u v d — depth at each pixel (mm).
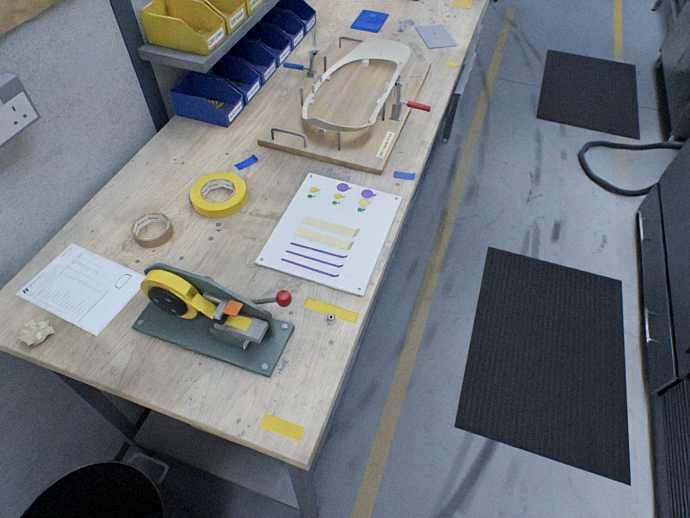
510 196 2404
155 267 802
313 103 1301
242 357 826
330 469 1568
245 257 981
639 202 2395
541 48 3362
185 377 813
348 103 1305
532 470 1579
